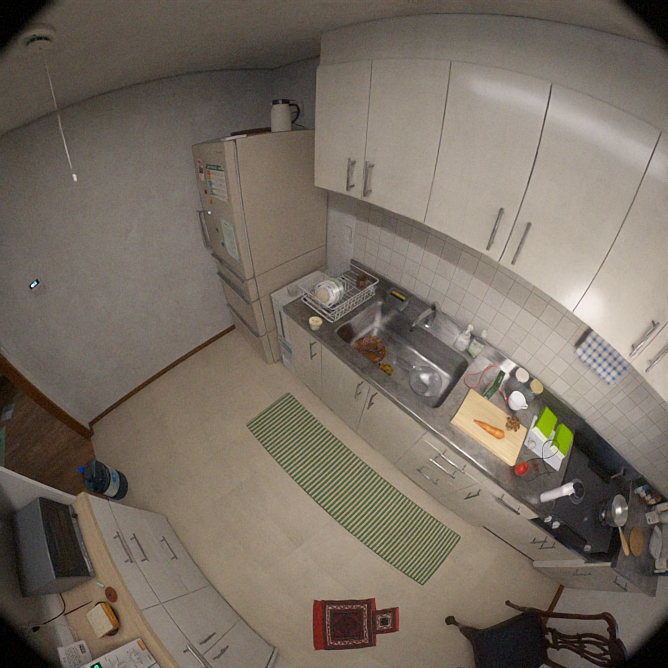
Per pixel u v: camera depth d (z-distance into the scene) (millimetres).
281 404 2045
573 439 1004
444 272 1305
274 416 1967
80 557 368
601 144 267
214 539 1243
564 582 684
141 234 1363
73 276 1066
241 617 843
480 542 1235
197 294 2035
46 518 343
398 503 1518
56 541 303
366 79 628
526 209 563
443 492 1321
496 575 1009
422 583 1071
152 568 654
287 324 1684
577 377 905
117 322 1532
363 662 636
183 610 544
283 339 1969
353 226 1627
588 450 919
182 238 1642
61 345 1157
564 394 1002
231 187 1097
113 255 1265
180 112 1010
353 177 981
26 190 514
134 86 658
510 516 913
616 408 727
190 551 1135
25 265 710
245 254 1421
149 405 1903
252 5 291
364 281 1584
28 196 544
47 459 1209
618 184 287
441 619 837
